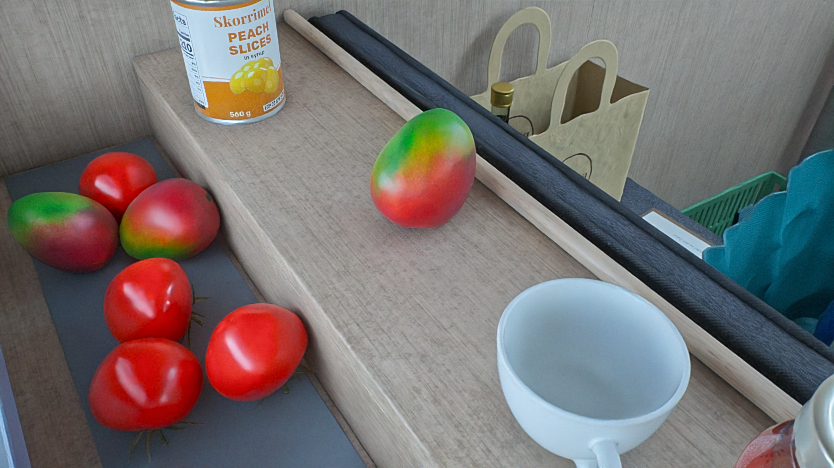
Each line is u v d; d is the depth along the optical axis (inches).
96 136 29.36
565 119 45.90
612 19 44.14
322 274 18.52
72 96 27.89
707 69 53.97
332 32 29.26
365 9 33.31
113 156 24.73
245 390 17.73
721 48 53.39
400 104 24.55
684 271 18.09
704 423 15.05
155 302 19.30
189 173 26.57
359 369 16.41
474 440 14.65
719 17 50.85
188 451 18.48
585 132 38.50
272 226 20.05
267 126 24.27
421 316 17.37
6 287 23.26
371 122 24.55
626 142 41.59
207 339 21.47
